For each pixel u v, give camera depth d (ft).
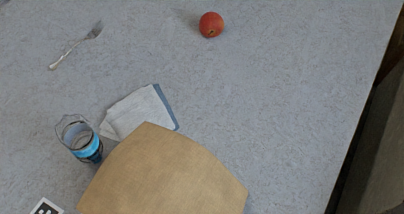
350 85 2.644
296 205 2.158
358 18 3.020
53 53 2.760
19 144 2.342
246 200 2.169
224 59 2.757
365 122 4.865
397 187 2.796
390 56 5.142
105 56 2.753
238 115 2.490
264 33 2.910
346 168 4.778
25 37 2.843
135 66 2.706
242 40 2.865
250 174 2.259
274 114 2.499
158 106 2.426
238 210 1.918
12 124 2.421
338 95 2.594
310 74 2.693
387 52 5.557
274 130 2.431
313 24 2.974
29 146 2.336
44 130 2.401
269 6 3.080
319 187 2.221
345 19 3.011
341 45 2.854
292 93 2.597
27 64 2.698
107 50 2.785
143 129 2.108
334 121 2.477
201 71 2.691
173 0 3.100
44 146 2.338
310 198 2.182
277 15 3.023
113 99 2.543
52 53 2.760
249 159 2.313
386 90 4.565
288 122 2.466
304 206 2.155
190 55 2.773
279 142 2.383
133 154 1.933
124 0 3.090
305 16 3.022
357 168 4.176
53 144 2.347
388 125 3.783
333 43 2.864
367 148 4.159
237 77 2.666
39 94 2.555
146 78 2.647
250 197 2.179
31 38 2.838
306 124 2.460
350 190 4.031
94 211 1.821
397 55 4.841
